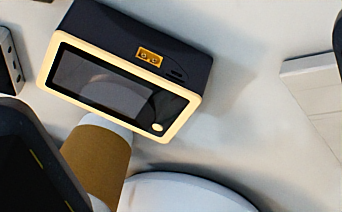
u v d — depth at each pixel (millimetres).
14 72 453
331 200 504
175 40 392
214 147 485
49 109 501
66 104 489
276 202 529
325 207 516
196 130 472
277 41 375
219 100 436
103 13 379
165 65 377
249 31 375
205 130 469
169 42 389
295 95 388
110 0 383
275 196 521
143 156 523
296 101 416
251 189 522
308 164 471
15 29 430
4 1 409
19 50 448
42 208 68
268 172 494
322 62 365
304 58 376
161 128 409
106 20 377
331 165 465
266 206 539
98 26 372
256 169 495
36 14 411
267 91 415
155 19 387
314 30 361
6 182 62
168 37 391
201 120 460
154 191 502
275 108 427
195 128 470
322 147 450
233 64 402
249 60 395
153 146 506
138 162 533
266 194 522
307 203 517
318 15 351
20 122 68
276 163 481
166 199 495
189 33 389
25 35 432
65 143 465
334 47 64
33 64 457
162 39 388
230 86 420
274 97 418
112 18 380
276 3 352
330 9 345
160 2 374
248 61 396
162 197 496
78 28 365
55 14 406
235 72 408
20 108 69
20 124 68
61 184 73
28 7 408
